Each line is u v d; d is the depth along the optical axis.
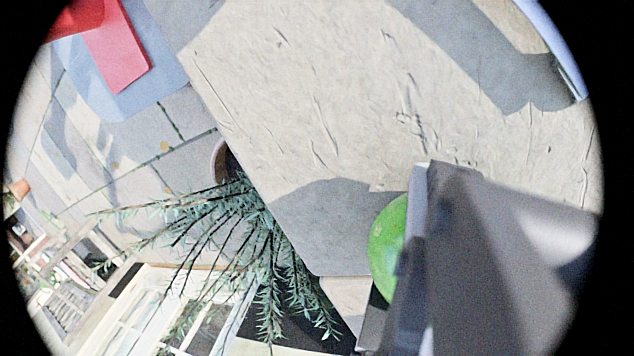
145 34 0.354
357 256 0.146
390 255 0.076
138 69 0.391
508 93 0.070
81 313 1.411
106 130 1.010
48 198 2.025
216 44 0.090
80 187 1.509
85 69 0.436
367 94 0.087
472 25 0.062
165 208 0.252
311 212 0.134
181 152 0.946
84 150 1.185
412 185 0.067
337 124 0.098
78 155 1.244
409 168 0.101
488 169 0.089
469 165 0.091
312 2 0.072
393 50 0.075
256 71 0.093
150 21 0.336
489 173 0.090
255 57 0.090
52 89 0.954
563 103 0.063
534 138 0.075
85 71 0.440
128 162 1.107
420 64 0.075
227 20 0.083
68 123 1.082
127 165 1.125
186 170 1.005
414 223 0.054
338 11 0.072
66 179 1.529
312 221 0.138
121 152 1.076
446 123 0.084
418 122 0.088
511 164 0.084
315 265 0.165
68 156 1.300
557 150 0.074
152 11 0.087
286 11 0.076
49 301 2.024
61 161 1.384
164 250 1.622
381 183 0.109
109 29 0.350
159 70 0.393
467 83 0.073
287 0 0.074
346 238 0.139
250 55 0.090
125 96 0.453
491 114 0.076
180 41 0.093
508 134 0.078
